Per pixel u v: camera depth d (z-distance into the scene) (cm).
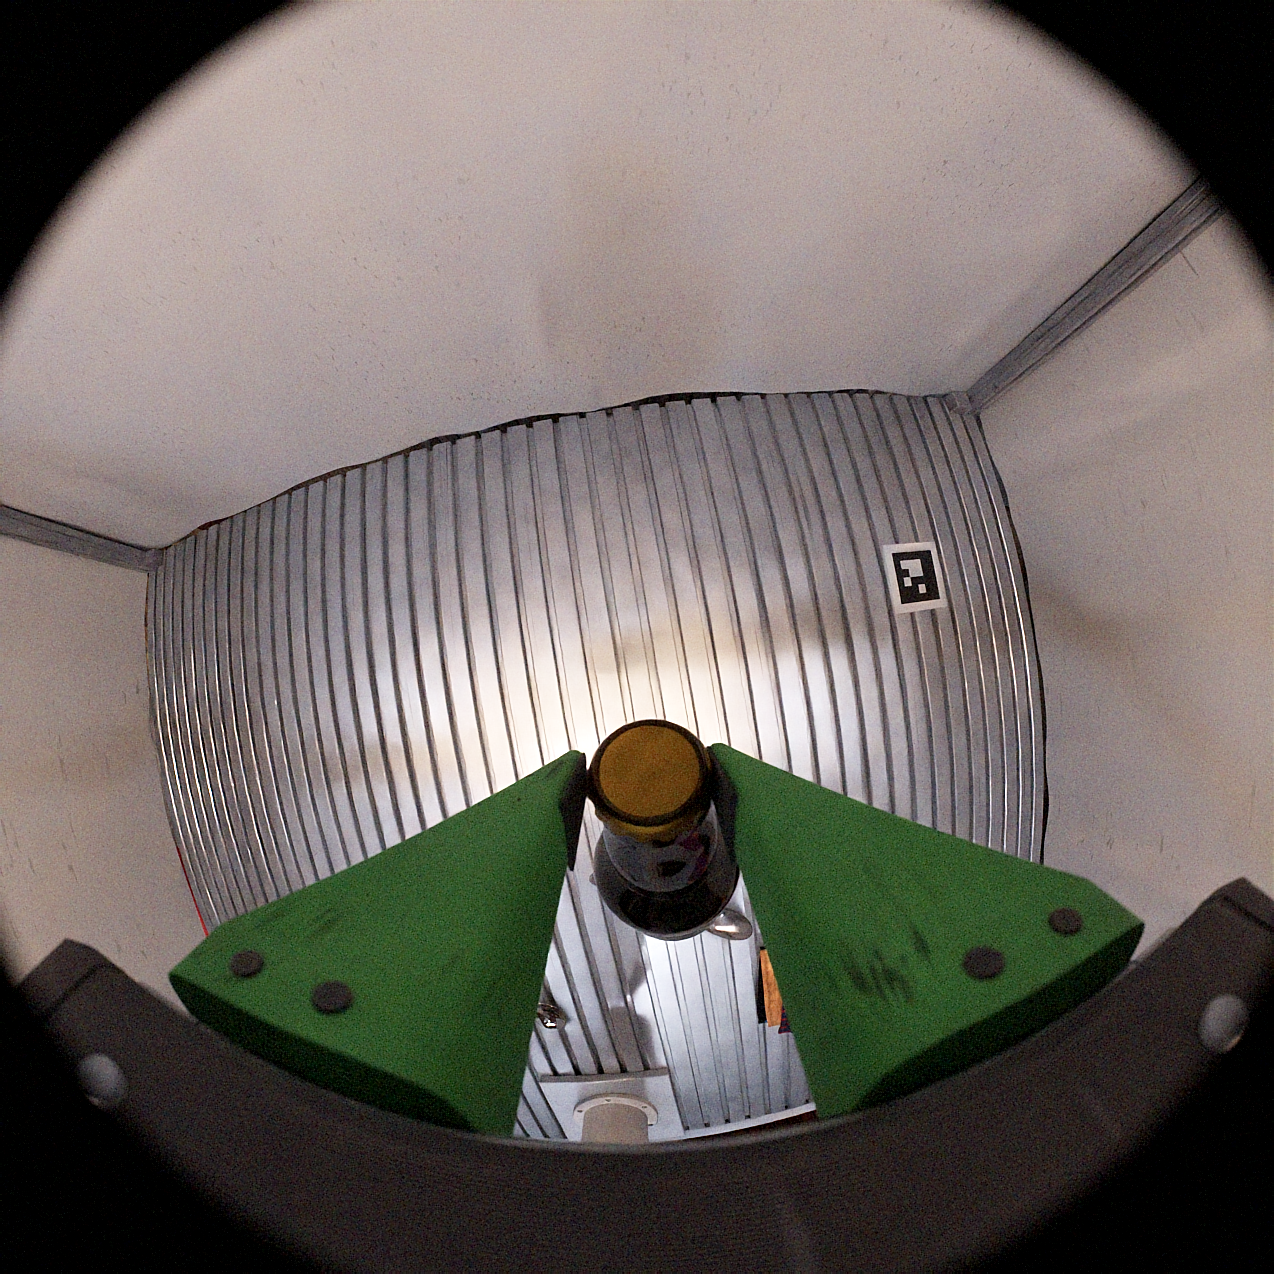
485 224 23.8
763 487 54.7
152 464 31.6
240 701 49.4
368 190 16.9
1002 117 10.0
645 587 52.1
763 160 20.5
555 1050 46.4
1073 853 43.4
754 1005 47.8
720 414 54.6
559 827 8.4
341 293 25.6
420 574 51.6
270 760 49.1
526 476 52.9
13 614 19.4
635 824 9.8
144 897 34.7
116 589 42.6
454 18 6.3
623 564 52.2
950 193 19.8
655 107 15.6
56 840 21.0
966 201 20.2
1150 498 28.7
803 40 9.4
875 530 53.6
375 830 48.7
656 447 53.6
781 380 51.7
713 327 41.5
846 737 51.2
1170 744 28.3
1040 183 14.9
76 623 33.1
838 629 52.2
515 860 6.3
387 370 37.6
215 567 51.1
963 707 53.1
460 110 13.4
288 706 49.7
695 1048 47.0
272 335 25.8
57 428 16.0
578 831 9.9
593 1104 43.0
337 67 6.5
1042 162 12.5
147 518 41.1
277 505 51.9
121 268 9.5
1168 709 29.0
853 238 27.5
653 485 54.1
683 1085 46.2
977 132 12.6
